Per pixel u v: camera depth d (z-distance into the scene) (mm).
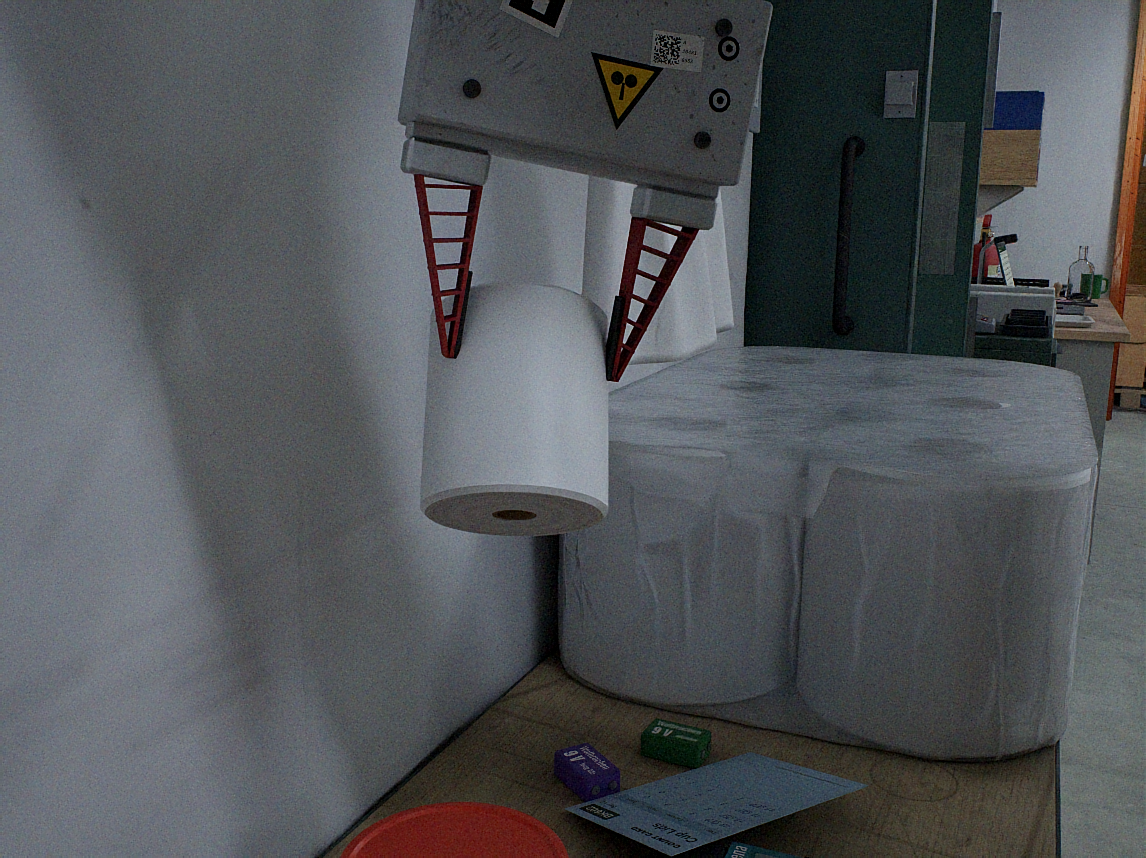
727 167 397
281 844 592
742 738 757
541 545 879
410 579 694
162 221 472
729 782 678
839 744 750
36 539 426
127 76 446
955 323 2459
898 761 728
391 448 659
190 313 492
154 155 464
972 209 2402
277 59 531
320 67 562
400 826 541
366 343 624
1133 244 6953
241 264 521
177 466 494
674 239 695
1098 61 5558
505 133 372
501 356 391
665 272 419
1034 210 5802
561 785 693
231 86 503
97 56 431
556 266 856
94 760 464
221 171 502
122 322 456
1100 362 3292
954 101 2377
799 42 1378
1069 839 1945
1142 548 3617
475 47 363
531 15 366
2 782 421
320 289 580
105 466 455
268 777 576
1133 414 5963
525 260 804
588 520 413
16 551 418
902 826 652
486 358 392
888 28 1336
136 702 483
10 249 403
